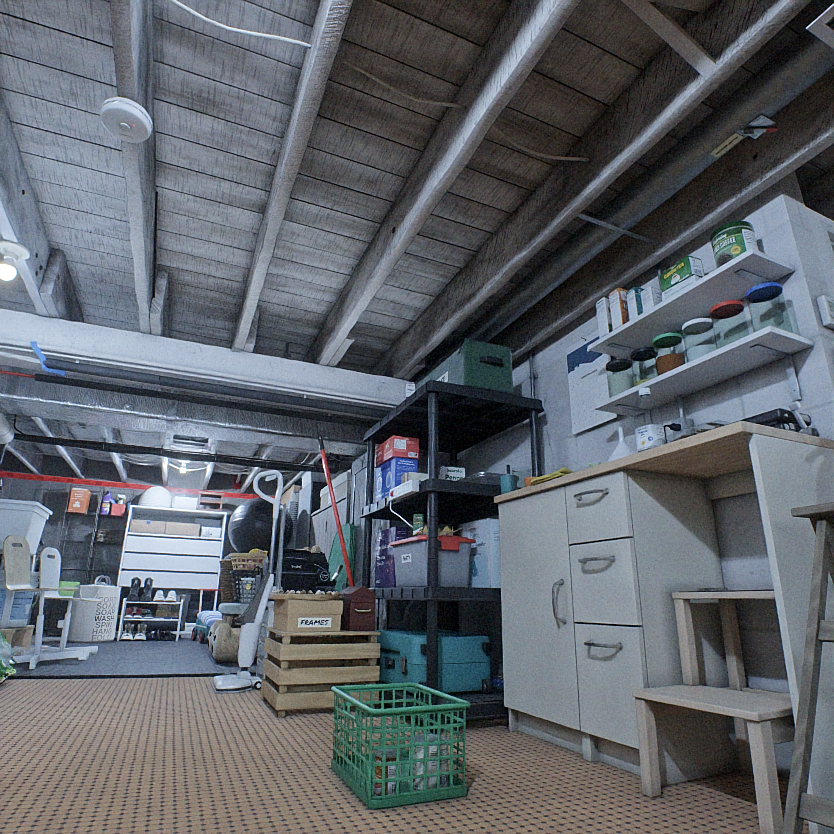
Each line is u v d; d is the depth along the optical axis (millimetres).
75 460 5515
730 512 1695
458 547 2265
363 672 2323
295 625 2304
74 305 2739
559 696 1743
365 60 1516
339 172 1936
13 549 3393
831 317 1519
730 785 1368
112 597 4907
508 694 2000
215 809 1193
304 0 1354
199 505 6238
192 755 1597
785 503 1253
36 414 3190
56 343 2465
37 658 3173
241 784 1363
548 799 1292
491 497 2499
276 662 2571
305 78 1365
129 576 5519
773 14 1138
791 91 1362
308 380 2930
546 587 1888
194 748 1672
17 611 3546
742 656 1585
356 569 3669
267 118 1709
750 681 1550
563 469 1877
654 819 1162
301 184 1995
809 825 1029
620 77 1551
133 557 5584
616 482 1650
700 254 1940
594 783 1405
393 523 3204
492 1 1352
